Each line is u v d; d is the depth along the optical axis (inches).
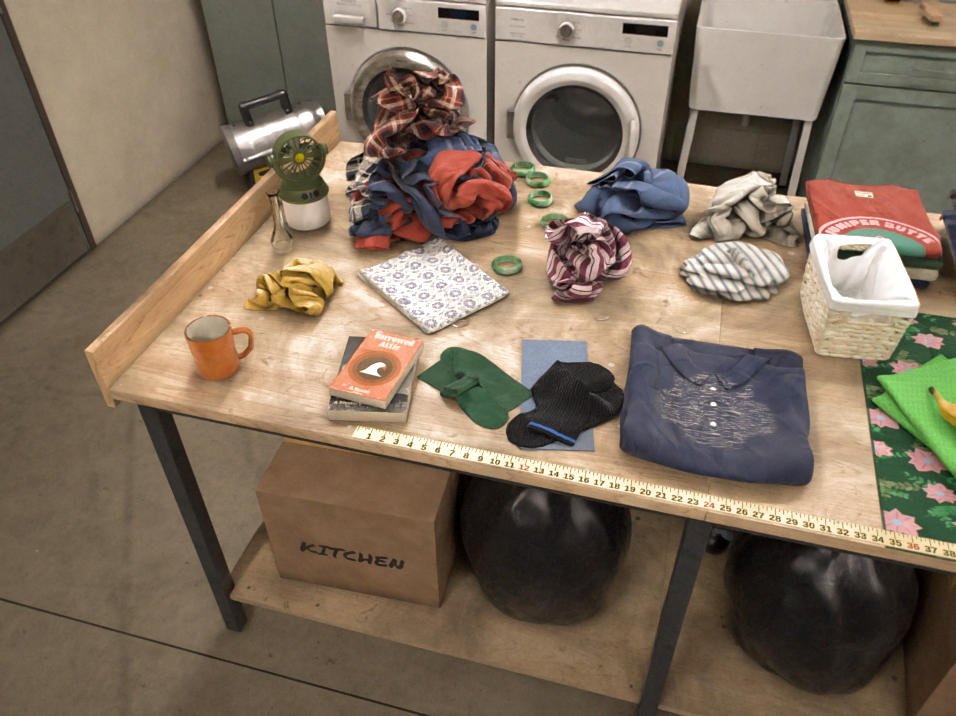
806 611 62.93
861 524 48.54
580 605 69.67
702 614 75.43
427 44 124.36
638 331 61.29
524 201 79.07
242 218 72.12
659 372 58.00
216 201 148.86
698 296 66.70
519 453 53.09
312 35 145.72
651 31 113.99
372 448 54.19
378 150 70.13
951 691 62.68
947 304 65.76
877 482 51.05
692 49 146.60
